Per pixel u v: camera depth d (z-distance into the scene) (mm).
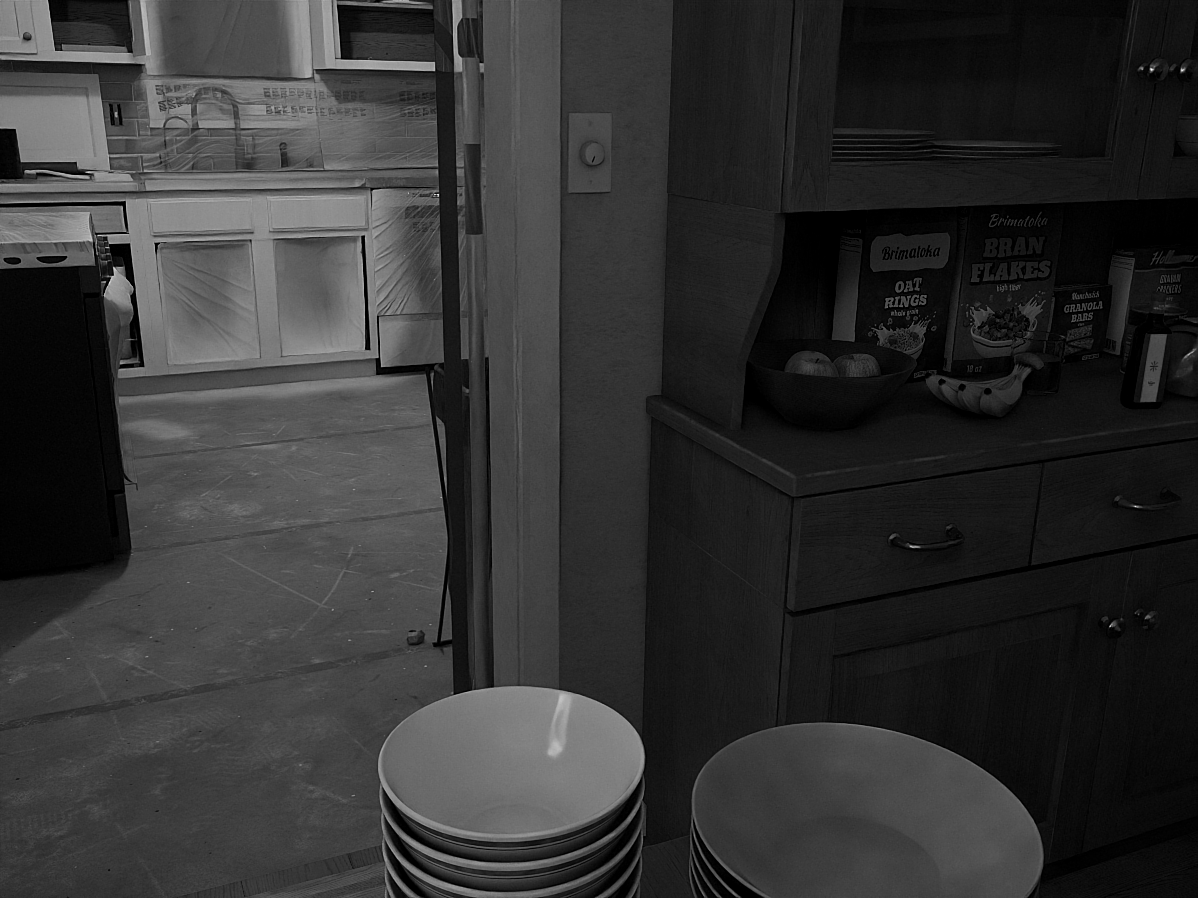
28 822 2048
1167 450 1663
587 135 1626
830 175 1402
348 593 2991
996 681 1659
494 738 702
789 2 1341
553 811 681
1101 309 2018
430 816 652
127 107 5039
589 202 1663
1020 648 1660
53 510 3022
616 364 1758
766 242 1444
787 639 1481
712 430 1584
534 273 1645
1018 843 700
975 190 1500
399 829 598
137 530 3401
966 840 731
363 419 4585
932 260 1807
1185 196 1657
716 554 1631
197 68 5076
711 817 723
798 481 1400
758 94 1424
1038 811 1791
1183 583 1780
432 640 2740
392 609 2901
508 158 1608
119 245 5187
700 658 1716
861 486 1445
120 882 1896
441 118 1808
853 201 1427
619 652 1919
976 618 1603
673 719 1830
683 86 1598
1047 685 1708
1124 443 1619
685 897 777
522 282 1644
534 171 1601
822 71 1355
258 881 1901
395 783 631
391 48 5422
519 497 1748
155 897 1862
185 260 4798
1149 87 1570
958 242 1853
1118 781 1846
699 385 1653
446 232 1864
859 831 758
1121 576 1703
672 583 1777
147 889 1880
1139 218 2060
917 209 1769
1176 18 1553
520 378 1688
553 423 1723
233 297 4937
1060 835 1825
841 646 1513
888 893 700
